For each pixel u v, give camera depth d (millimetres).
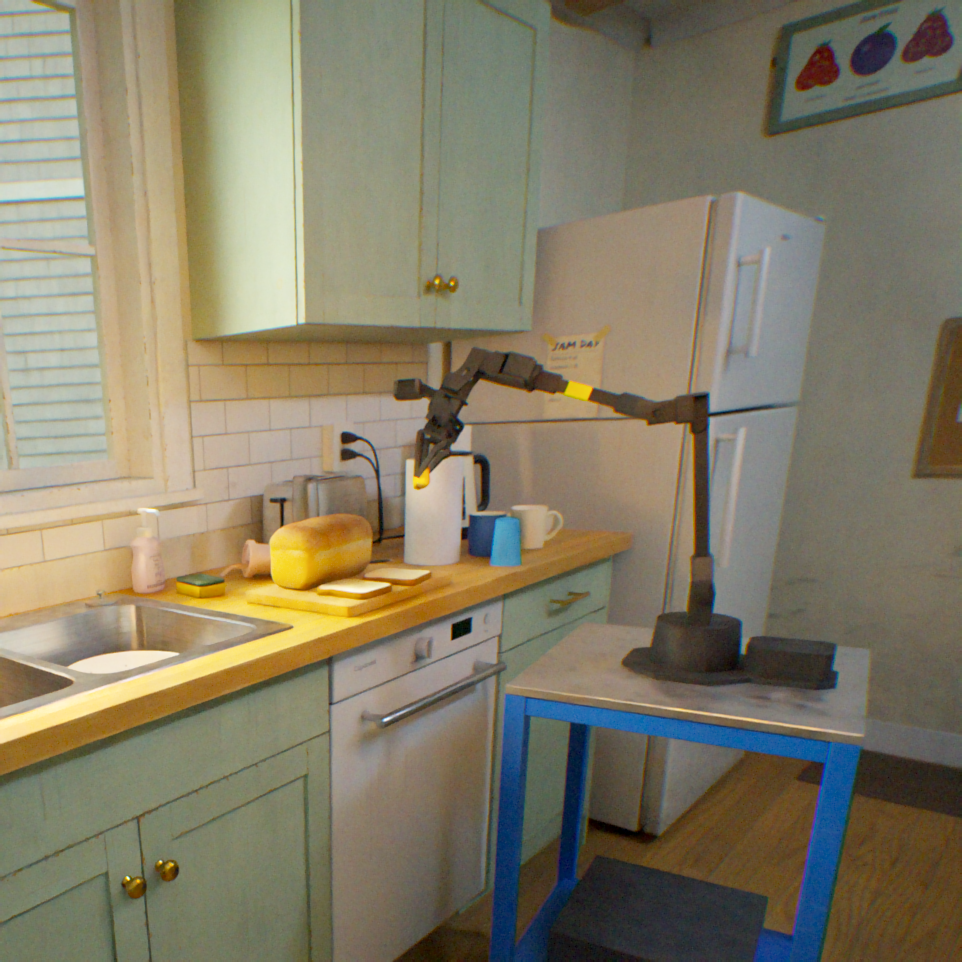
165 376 1817
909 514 2742
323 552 1589
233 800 1362
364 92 1638
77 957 1206
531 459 2397
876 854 2329
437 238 1873
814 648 1321
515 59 1955
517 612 1908
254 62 1569
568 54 2674
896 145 2547
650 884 1682
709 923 1550
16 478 1725
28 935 1138
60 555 1729
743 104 2785
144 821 1235
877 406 2732
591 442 2267
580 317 2209
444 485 1843
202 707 1272
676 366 2077
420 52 1726
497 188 2004
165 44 1663
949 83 2422
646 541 2230
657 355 2101
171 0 1666
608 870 1740
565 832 1873
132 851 1230
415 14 1695
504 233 2060
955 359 2562
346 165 1642
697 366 2049
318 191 1593
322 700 1473
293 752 1445
